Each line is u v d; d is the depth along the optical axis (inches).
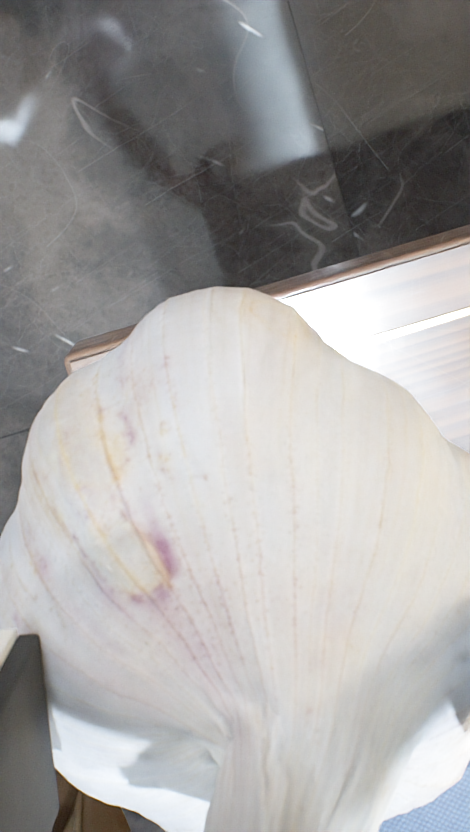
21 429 44.51
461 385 15.18
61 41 41.29
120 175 42.67
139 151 42.55
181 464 3.15
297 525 3.14
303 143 43.21
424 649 3.20
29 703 3.03
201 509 3.11
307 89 42.75
